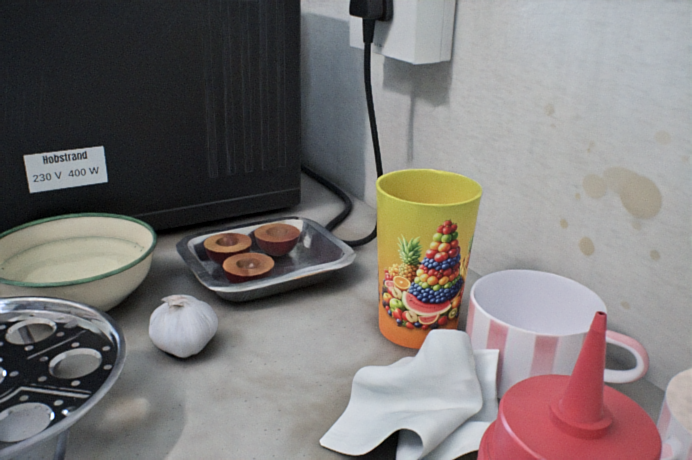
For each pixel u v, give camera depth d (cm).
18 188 61.5
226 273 58.6
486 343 46.5
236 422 44.1
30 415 44.3
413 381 42.7
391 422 42.0
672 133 45.4
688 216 45.5
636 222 49.2
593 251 53.2
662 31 44.7
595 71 50.0
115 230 62.5
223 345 52.4
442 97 66.6
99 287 51.7
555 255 57.0
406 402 44.2
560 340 43.9
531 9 54.4
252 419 44.4
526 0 54.7
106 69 61.6
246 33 66.8
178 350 48.9
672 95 44.9
